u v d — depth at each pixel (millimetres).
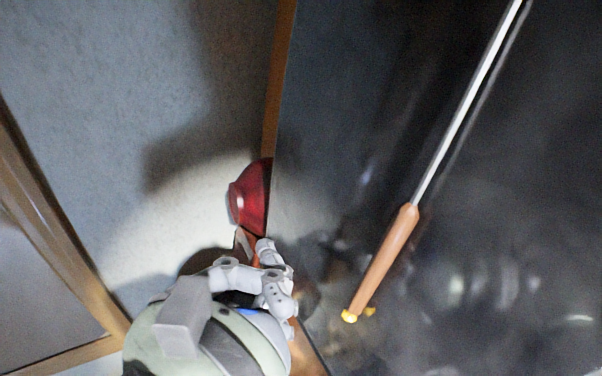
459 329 98
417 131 81
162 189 323
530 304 66
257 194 276
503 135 54
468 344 96
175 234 408
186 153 298
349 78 95
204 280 92
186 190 349
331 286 189
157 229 376
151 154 268
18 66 96
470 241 81
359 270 152
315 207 172
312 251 198
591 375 51
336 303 191
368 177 116
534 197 54
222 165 347
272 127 280
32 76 110
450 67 56
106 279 386
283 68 207
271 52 224
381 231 123
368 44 76
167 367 80
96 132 198
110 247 343
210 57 199
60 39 102
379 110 91
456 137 68
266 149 319
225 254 521
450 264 93
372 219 126
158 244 402
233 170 365
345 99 105
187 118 254
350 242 150
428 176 81
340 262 168
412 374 135
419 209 97
